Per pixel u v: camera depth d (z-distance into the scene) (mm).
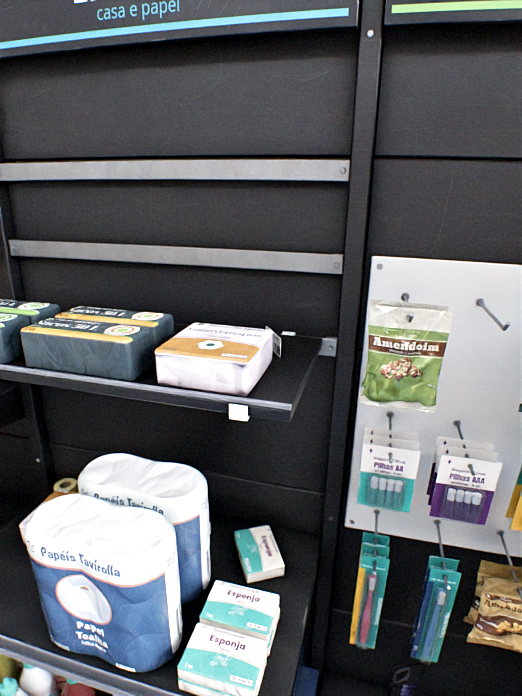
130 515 615
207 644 605
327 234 690
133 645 583
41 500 962
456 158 615
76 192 777
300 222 695
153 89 685
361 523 840
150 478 696
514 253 630
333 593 927
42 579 585
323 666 1011
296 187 679
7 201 816
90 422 945
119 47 677
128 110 706
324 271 692
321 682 1009
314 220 688
